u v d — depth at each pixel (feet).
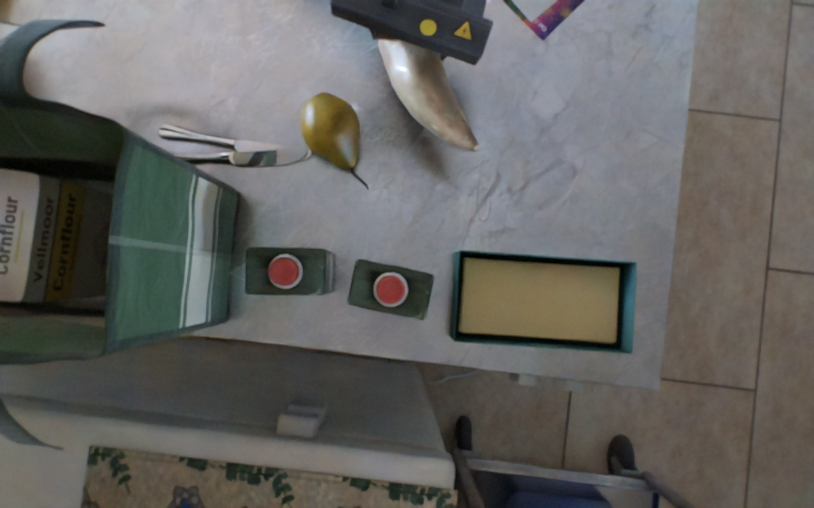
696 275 5.259
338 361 4.758
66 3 2.359
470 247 2.315
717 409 5.207
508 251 2.314
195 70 2.346
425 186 2.325
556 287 2.246
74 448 2.442
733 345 5.232
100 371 3.345
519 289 2.246
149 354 4.059
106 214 2.183
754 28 5.359
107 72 2.346
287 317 2.303
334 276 2.209
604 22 2.355
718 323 5.240
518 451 5.192
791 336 5.236
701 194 5.292
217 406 2.882
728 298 5.250
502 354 2.296
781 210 5.285
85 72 2.346
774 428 5.200
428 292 1.906
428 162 2.330
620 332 2.273
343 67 2.347
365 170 2.328
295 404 2.739
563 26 2.354
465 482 3.921
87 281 2.110
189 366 3.805
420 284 1.906
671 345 5.232
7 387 2.768
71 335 1.507
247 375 3.739
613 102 2.340
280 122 2.337
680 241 5.273
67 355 1.370
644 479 4.577
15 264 1.755
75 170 2.229
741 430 5.198
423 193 2.324
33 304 2.304
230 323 2.302
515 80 2.344
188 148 2.332
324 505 2.418
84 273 2.082
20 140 1.545
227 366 3.963
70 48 2.350
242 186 2.326
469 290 2.245
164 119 2.338
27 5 2.358
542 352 2.296
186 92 2.342
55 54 2.349
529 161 2.330
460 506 4.525
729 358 5.227
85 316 2.011
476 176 2.327
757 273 5.260
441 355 2.296
